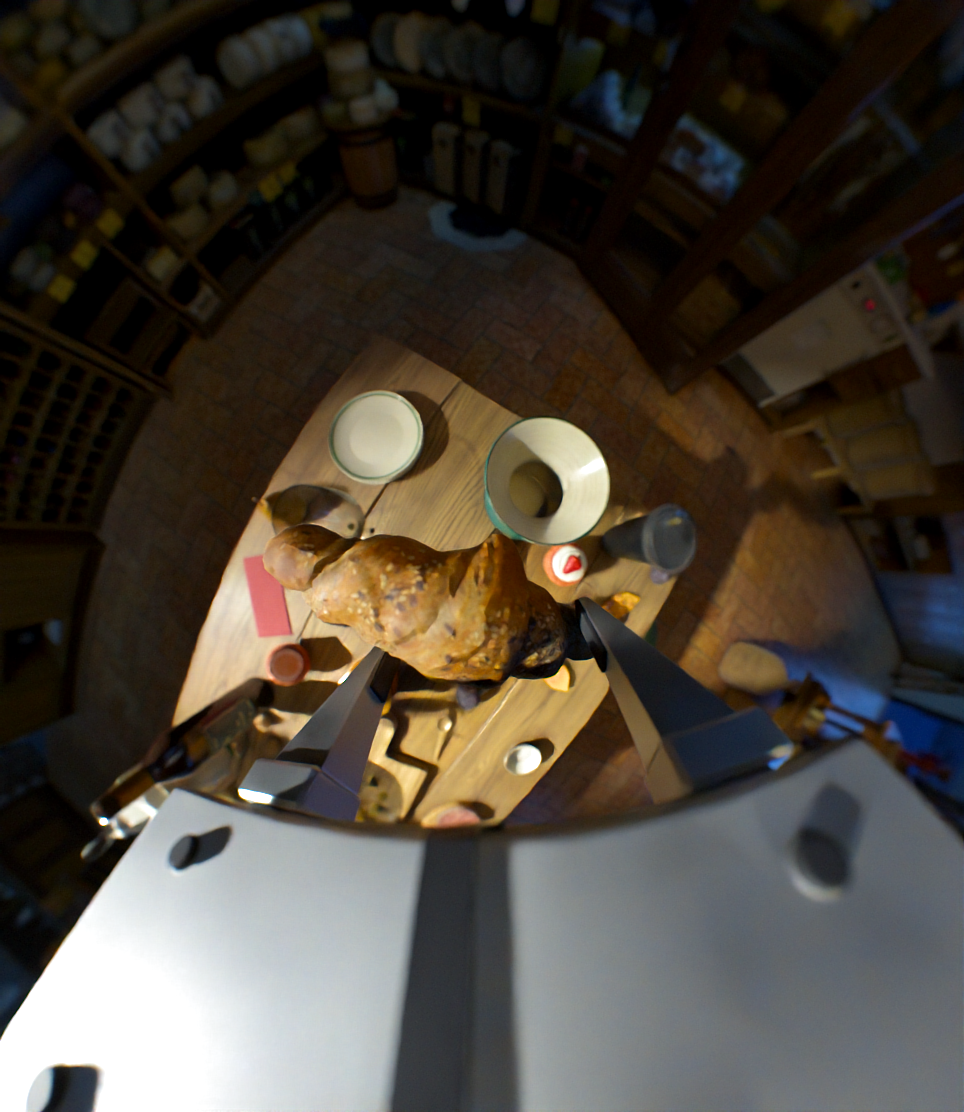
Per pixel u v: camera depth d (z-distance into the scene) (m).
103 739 1.057
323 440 0.412
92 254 0.374
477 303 1.142
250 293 1.032
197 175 0.465
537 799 1.299
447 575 0.080
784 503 1.350
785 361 0.912
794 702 0.963
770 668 1.051
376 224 1.066
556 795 1.307
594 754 1.310
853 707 1.597
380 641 0.087
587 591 0.460
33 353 0.410
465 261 1.122
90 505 0.914
